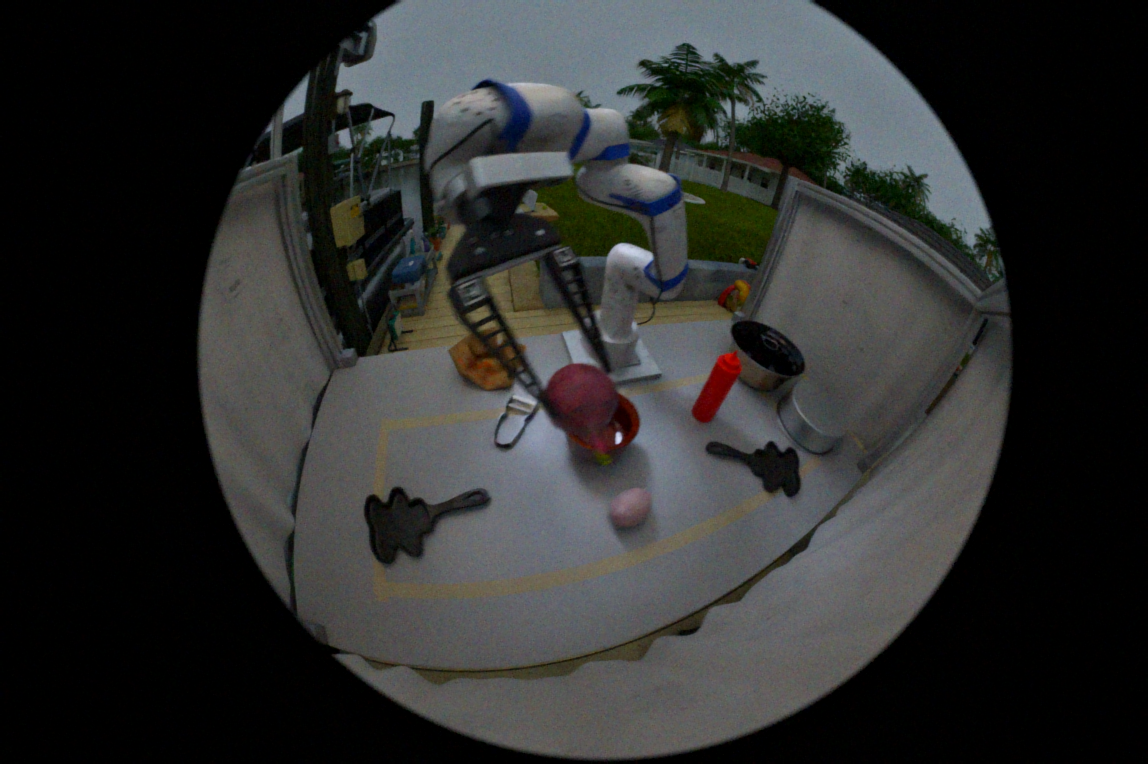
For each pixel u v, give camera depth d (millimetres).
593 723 72
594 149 315
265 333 264
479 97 161
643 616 297
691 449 555
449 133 164
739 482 499
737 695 67
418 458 439
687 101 4539
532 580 325
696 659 150
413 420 499
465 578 302
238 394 174
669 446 556
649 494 429
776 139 11982
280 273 308
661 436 573
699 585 339
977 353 204
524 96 184
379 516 327
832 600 115
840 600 106
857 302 593
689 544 398
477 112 161
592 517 424
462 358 580
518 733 55
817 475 513
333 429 419
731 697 68
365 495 348
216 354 120
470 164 153
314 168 731
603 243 2988
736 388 717
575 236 3204
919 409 384
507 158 167
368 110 1767
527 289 2292
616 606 309
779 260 838
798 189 647
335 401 471
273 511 184
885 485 280
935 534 59
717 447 564
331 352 515
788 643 89
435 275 2412
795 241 766
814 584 158
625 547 388
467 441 494
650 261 507
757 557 373
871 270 528
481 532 368
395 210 3199
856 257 570
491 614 267
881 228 431
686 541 402
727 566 364
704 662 136
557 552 368
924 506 113
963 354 256
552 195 5200
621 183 351
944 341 334
